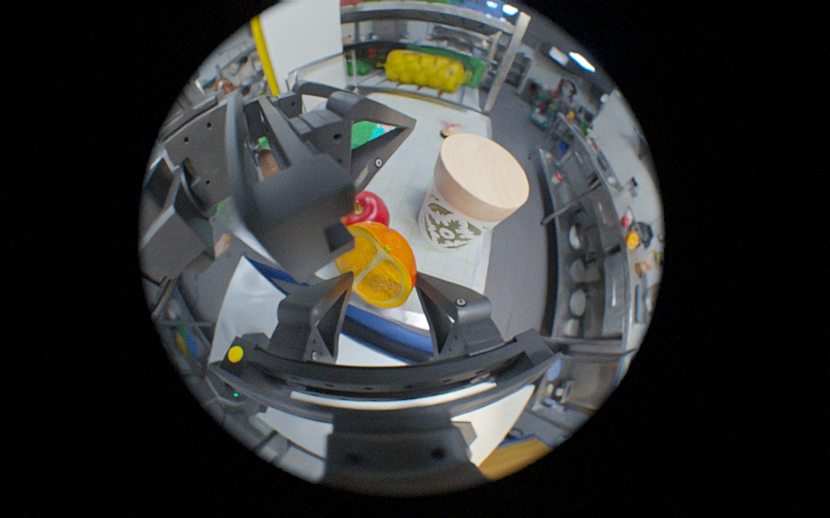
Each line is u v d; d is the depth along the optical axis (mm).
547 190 1620
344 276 117
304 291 79
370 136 290
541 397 522
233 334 255
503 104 2682
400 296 118
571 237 974
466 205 137
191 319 495
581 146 756
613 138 541
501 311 1052
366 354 299
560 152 1766
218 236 1069
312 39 190
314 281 220
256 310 300
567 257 971
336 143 54
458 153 140
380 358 298
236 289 309
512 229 1328
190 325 440
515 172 141
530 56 2708
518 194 129
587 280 849
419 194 287
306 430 177
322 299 74
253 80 1012
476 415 232
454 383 58
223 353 218
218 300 844
